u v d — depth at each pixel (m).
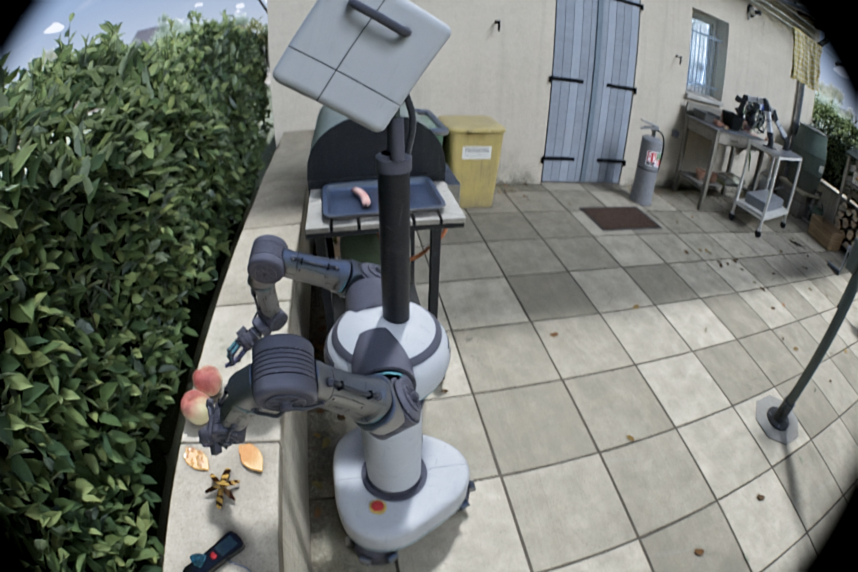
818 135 3.101
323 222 1.104
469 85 3.136
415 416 0.701
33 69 0.747
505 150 3.499
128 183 1.042
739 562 0.983
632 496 1.327
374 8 0.461
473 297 2.332
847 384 1.577
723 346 1.966
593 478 1.412
